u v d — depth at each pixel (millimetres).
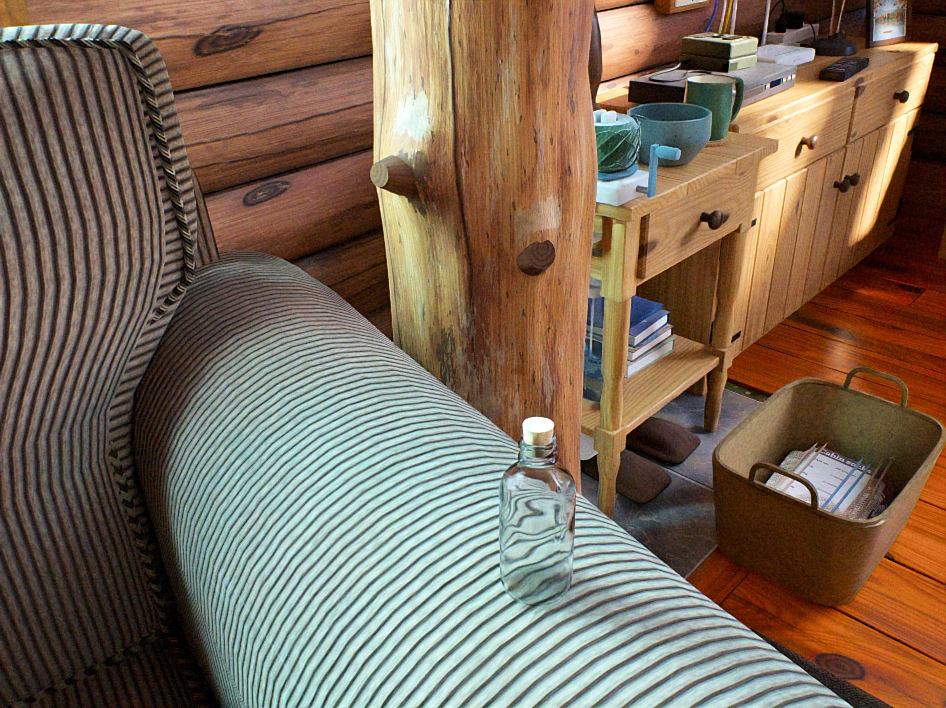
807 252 1952
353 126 1358
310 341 703
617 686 386
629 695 380
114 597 727
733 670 399
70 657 716
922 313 2129
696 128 1250
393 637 449
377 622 461
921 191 2818
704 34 1764
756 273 1767
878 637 1222
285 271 851
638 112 1342
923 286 2270
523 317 901
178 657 768
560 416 992
